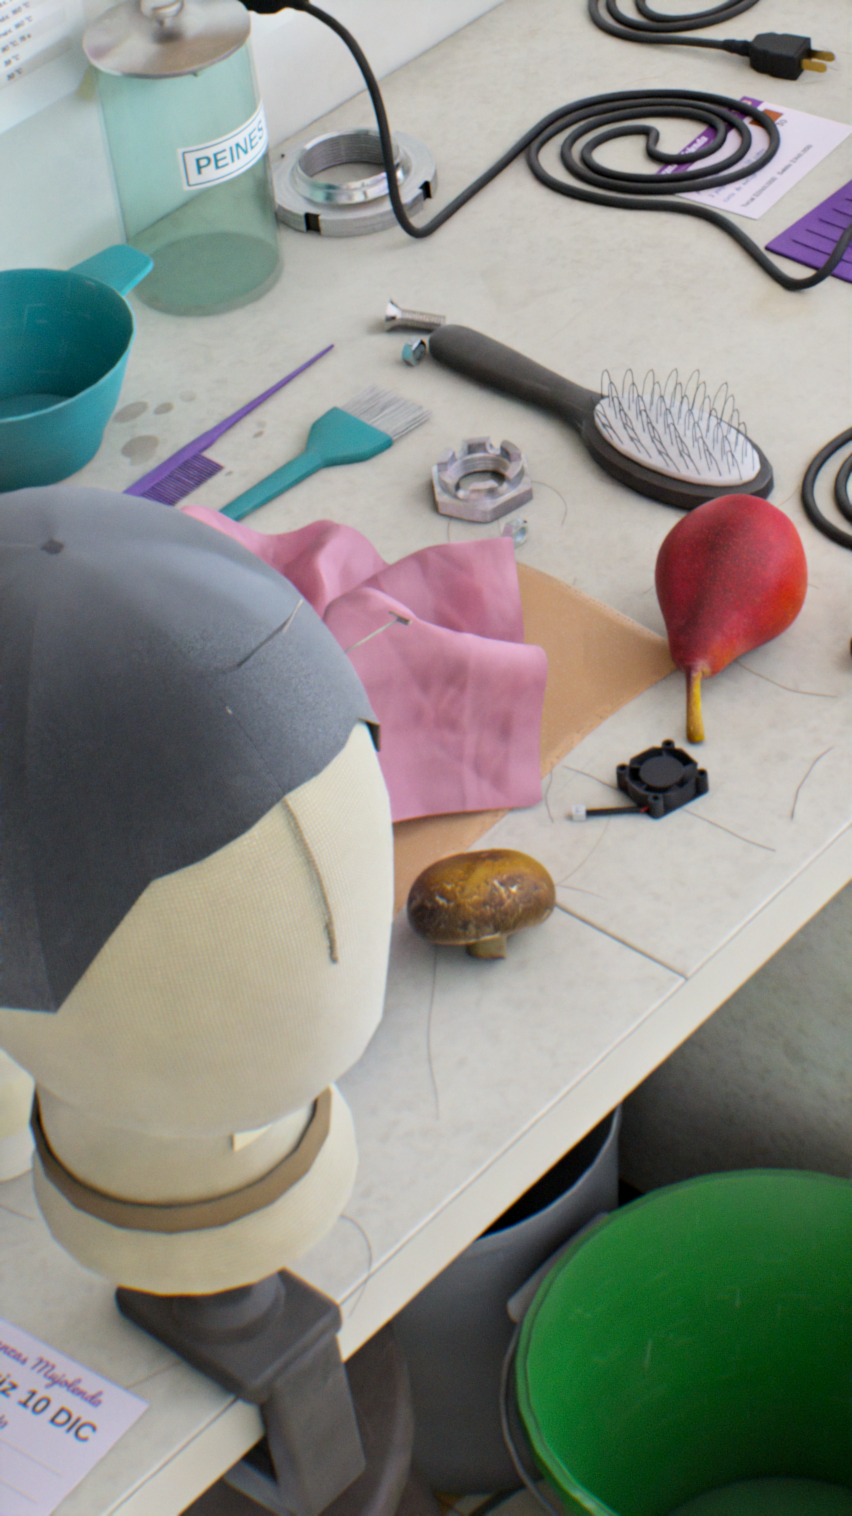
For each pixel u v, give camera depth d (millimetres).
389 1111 1238
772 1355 1928
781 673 1438
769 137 1810
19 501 981
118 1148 1038
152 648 927
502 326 1676
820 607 1474
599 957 1300
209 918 924
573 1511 1727
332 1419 1153
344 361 1659
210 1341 1131
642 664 1448
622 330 1666
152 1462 1105
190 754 918
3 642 928
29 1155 1218
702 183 1766
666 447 1552
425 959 1305
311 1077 982
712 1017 1928
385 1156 1219
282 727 935
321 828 942
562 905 1327
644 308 1681
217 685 928
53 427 1543
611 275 1709
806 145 1801
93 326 1625
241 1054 957
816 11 1926
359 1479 1481
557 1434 1806
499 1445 1954
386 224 1758
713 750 1399
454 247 1740
